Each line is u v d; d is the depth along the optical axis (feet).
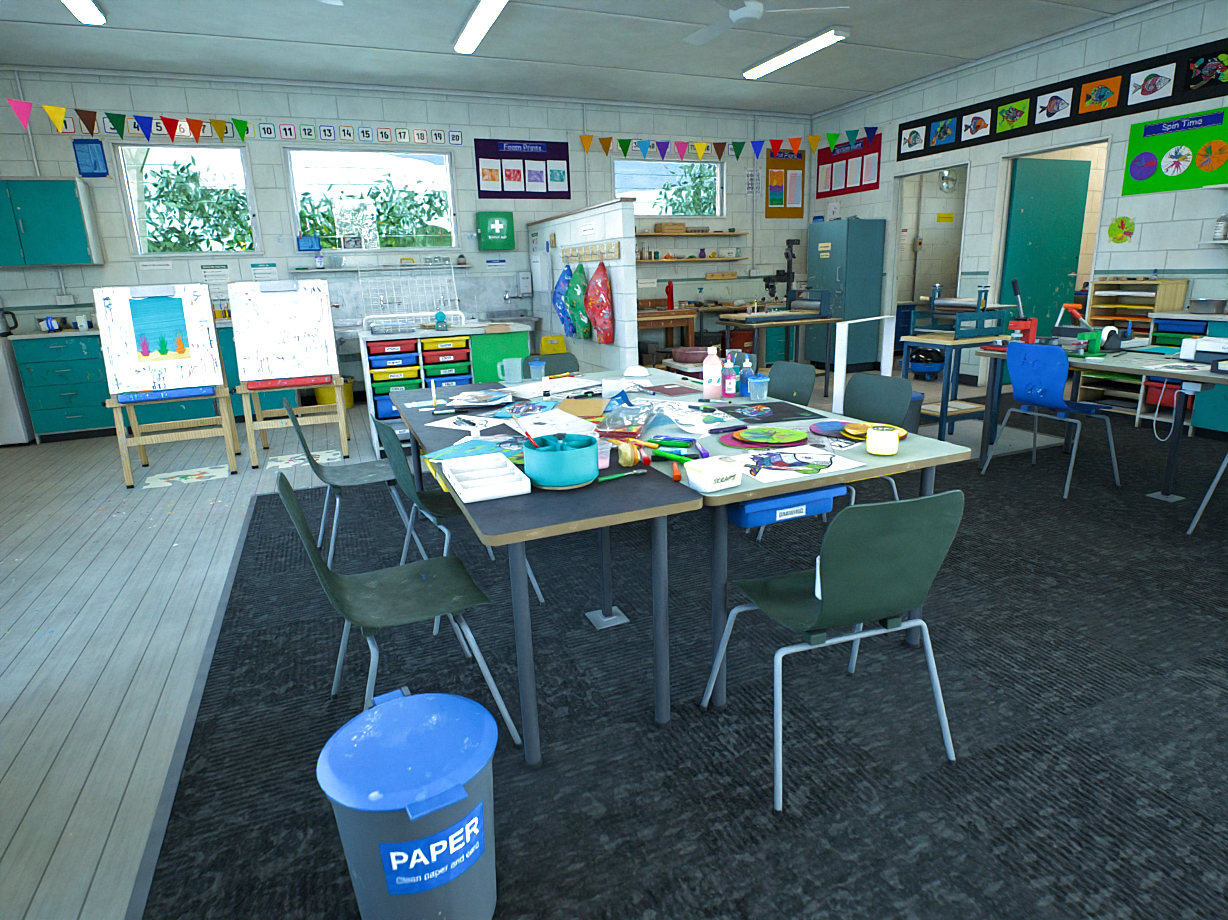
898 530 4.455
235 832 4.853
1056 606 7.648
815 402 19.625
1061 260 21.028
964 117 20.460
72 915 4.218
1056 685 6.224
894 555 4.555
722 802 5.001
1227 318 13.596
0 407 17.050
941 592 8.077
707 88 22.135
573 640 7.301
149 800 5.177
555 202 23.401
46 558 9.988
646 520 10.758
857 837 4.646
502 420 8.270
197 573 9.305
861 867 4.409
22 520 11.706
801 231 27.544
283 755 5.645
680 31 16.745
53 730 6.037
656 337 26.056
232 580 9.030
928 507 4.438
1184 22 15.048
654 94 22.683
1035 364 11.104
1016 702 6.007
